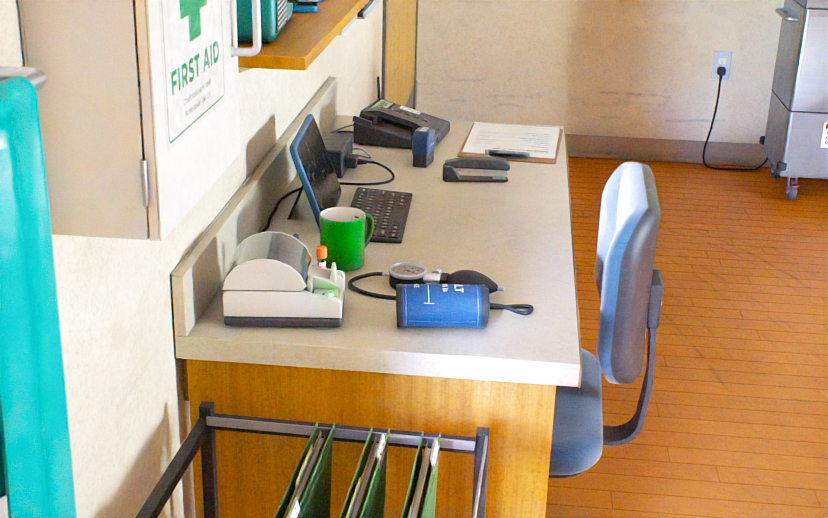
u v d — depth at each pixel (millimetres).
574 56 5155
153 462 1675
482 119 5309
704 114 5189
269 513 1833
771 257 4154
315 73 2767
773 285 3906
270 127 2310
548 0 5076
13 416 960
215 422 1675
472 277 1871
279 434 1693
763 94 5128
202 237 1844
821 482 2755
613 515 2604
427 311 1742
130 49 1136
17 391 958
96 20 1129
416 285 1766
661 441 2917
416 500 1503
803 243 4299
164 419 1715
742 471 2793
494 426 1730
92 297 1388
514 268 2018
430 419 1738
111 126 1168
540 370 1685
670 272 3995
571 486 2712
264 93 2237
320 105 2737
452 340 1739
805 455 2870
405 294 1747
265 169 2195
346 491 1802
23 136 940
